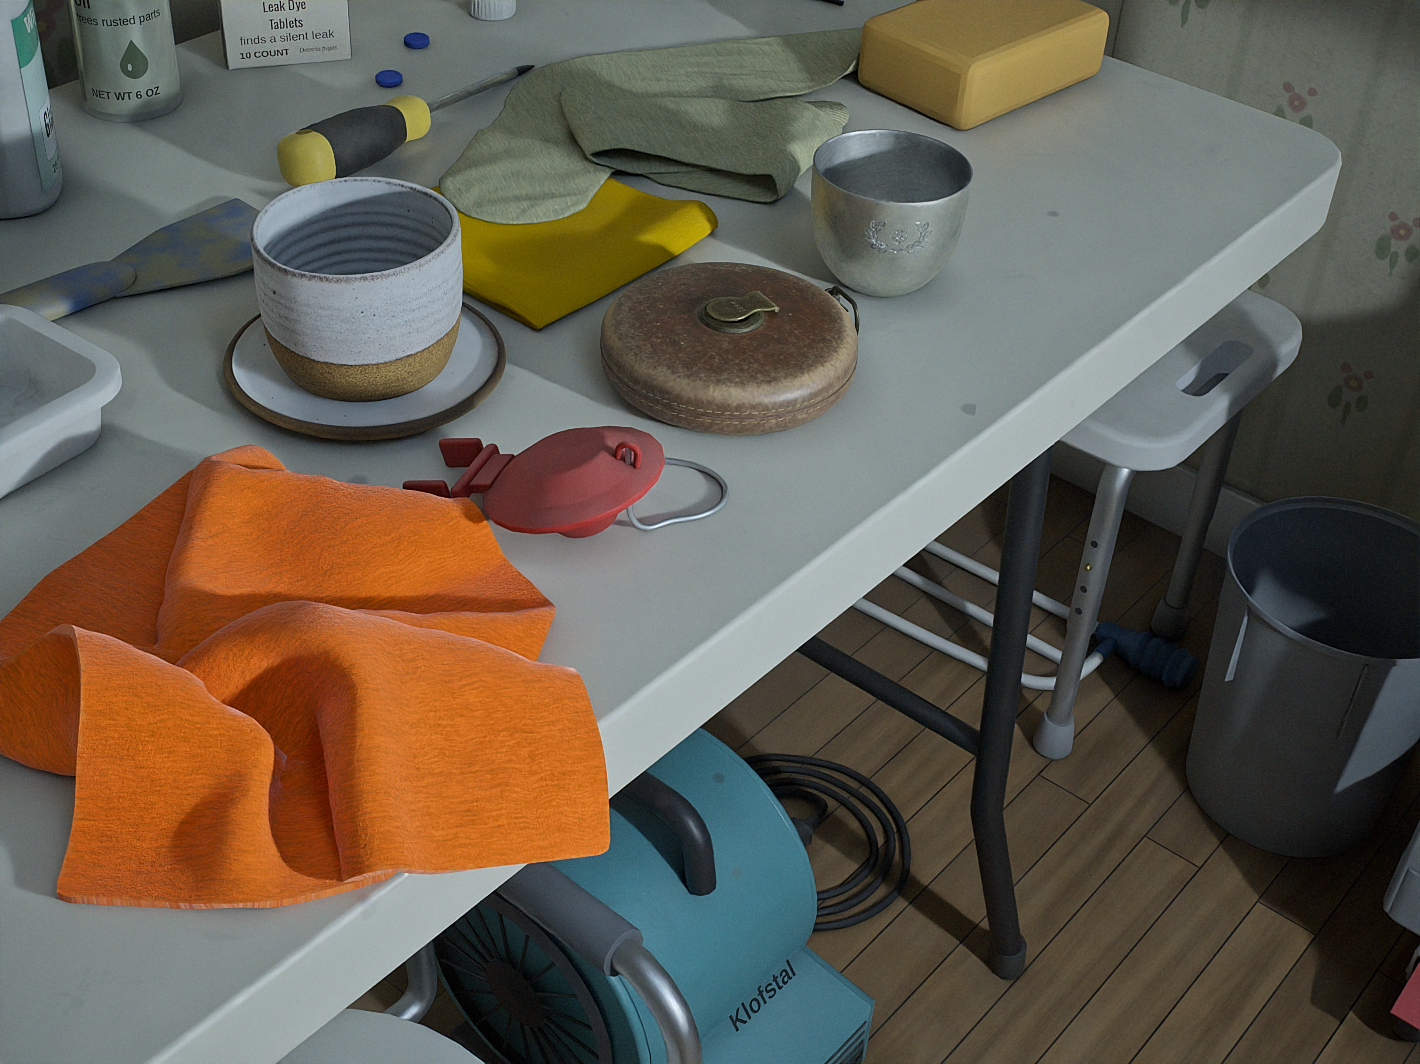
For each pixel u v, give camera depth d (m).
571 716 0.658
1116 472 1.510
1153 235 0.981
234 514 0.713
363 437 0.784
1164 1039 1.460
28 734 0.628
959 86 1.049
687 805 1.244
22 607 0.689
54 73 1.083
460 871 0.615
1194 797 1.676
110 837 0.599
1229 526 1.935
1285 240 1.044
